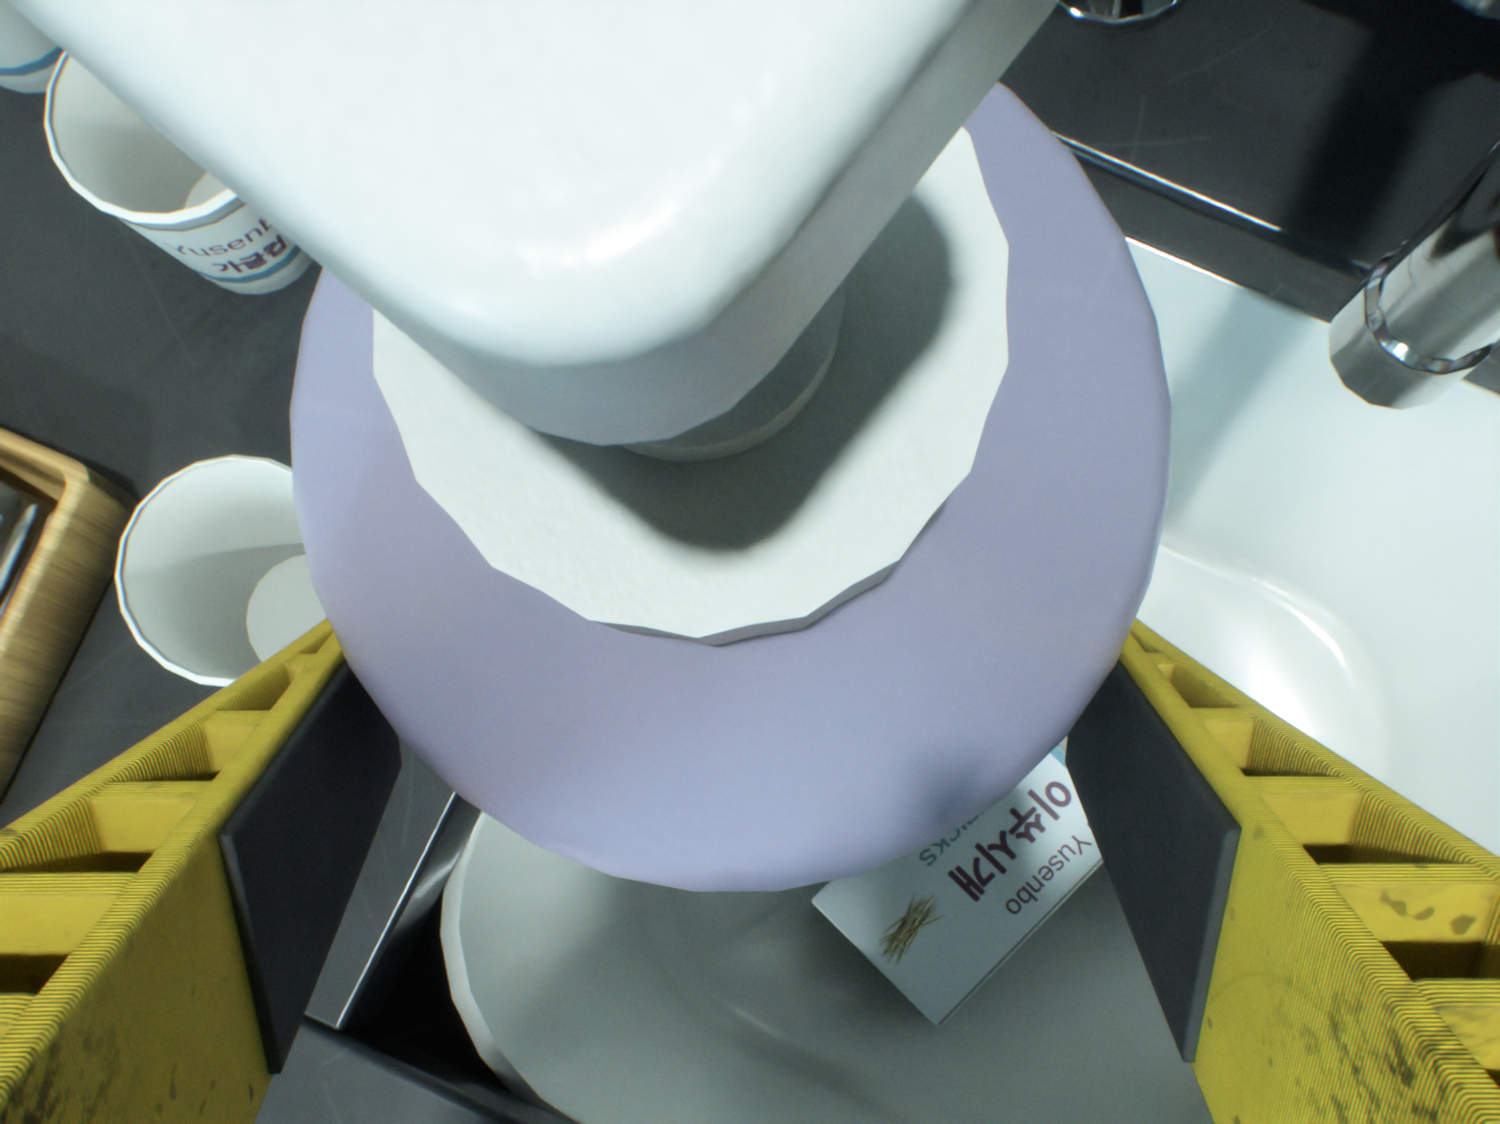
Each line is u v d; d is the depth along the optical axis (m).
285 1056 0.105
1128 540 0.109
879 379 0.071
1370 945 0.080
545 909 0.438
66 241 0.381
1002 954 0.450
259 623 0.364
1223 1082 0.100
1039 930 0.507
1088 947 0.506
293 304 0.378
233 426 0.374
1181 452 0.478
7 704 0.348
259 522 0.346
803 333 0.066
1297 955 0.087
